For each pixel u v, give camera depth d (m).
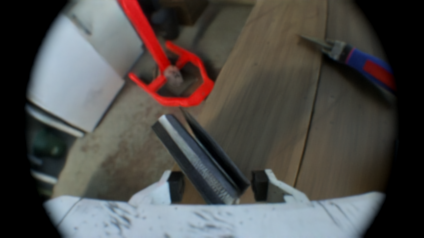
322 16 0.287
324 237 0.057
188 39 1.478
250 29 0.300
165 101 1.123
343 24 0.271
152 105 1.232
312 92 0.225
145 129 1.154
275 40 0.278
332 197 0.168
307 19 0.289
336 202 0.074
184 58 1.259
